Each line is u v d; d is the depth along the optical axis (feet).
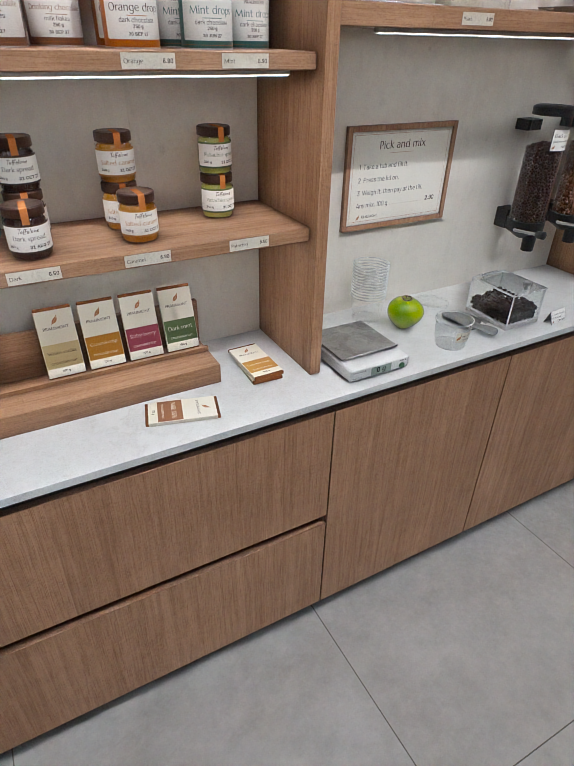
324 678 5.145
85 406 3.791
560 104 5.118
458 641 5.489
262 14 3.331
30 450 3.528
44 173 3.589
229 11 3.010
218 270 4.557
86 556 3.735
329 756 4.589
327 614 5.715
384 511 5.309
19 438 3.629
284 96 3.671
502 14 3.759
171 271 4.359
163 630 4.545
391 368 4.393
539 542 6.596
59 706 4.375
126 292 4.262
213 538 4.282
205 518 4.125
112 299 4.235
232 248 3.578
